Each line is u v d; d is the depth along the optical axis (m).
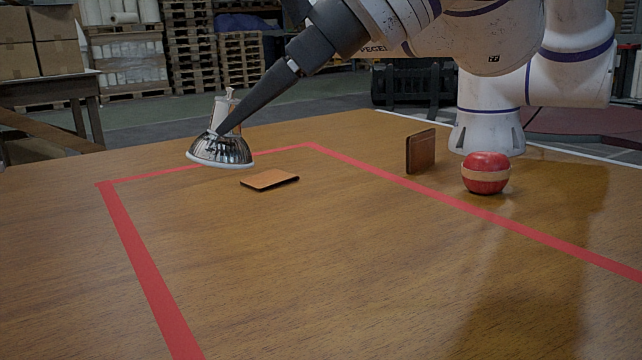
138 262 0.791
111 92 8.197
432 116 5.509
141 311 0.654
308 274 0.723
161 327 0.616
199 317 0.633
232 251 0.810
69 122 6.677
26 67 3.646
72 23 3.769
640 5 5.327
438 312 0.614
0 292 0.724
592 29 1.011
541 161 1.181
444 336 0.568
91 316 0.649
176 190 1.128
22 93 3.656
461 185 1.052
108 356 0.568
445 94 6.031
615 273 0.678
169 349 0.573
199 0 8.365
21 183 1.251
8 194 1.170
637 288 0.640
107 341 0.595
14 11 3.528
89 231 0.926
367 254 0.773
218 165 0.421
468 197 0.982
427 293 0.657
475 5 0.424
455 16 0.445
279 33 11.918
